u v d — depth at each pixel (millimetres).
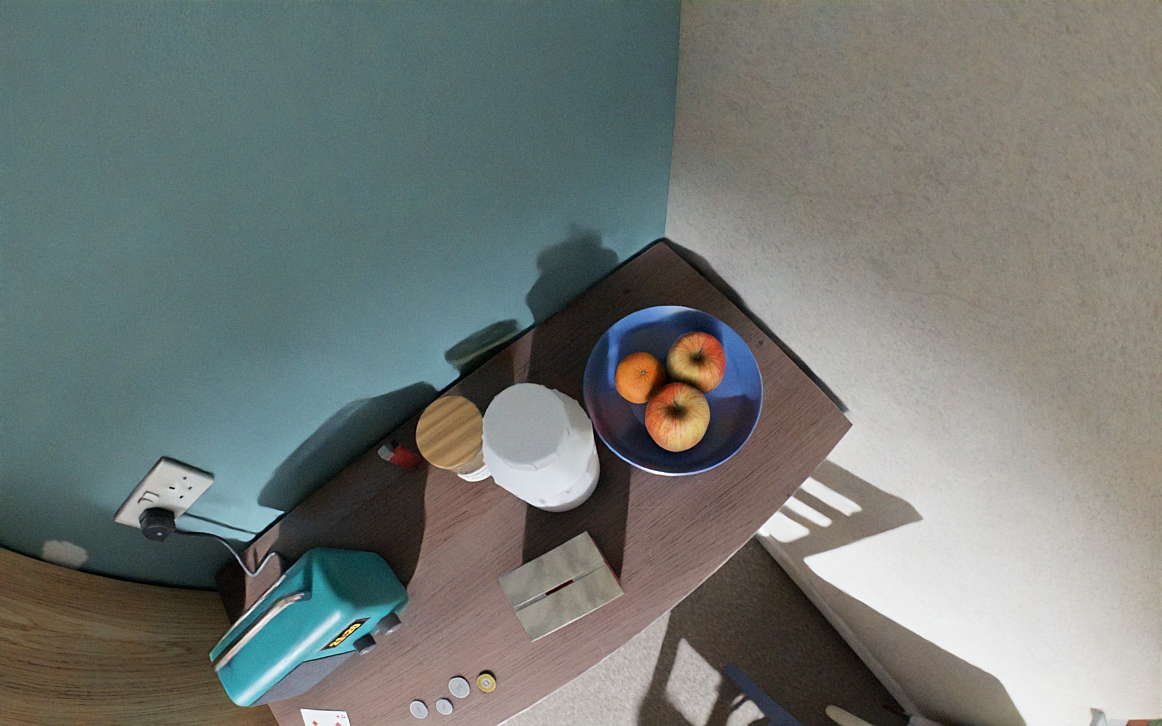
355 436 519
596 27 306
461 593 452
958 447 358
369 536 488
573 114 376
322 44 189
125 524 285
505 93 313
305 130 227
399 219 343
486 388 566
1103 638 142
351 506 507
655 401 464
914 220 284
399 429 550
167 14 96
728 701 958
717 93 385
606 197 507
